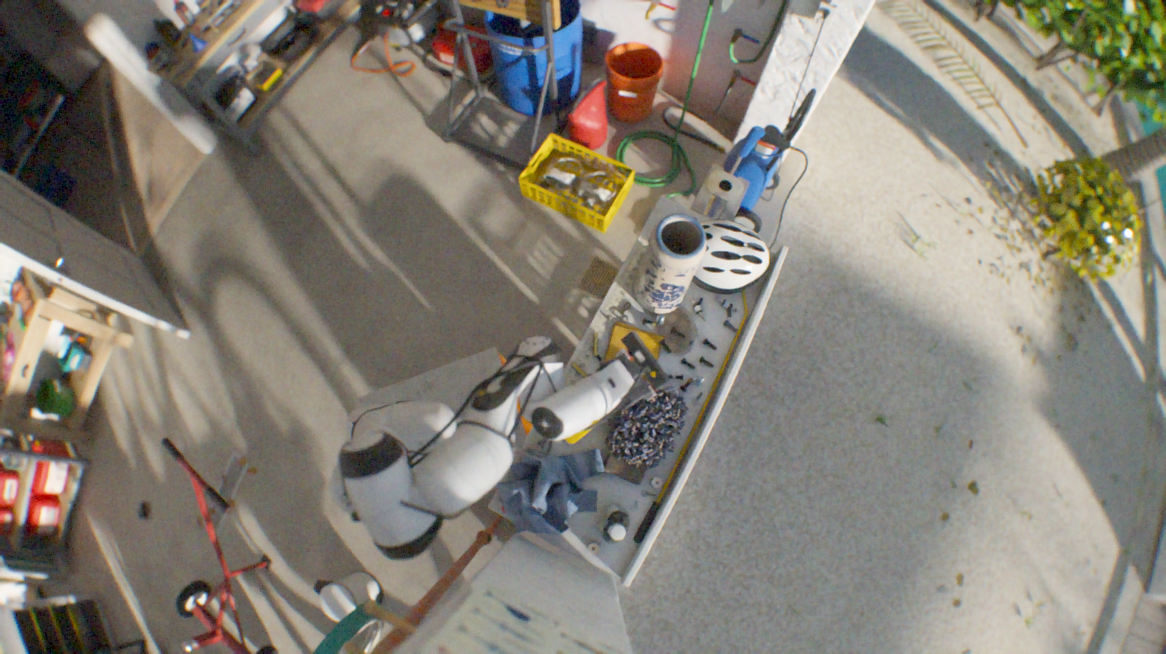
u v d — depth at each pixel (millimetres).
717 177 1413
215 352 2179
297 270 2307
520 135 2518
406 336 2207
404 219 2380
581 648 563
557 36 2009
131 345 2185
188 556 1855
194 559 1853
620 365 942
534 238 2343
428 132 2536
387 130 2548
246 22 1894
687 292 1313
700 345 1272
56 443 1811
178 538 1879
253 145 2440
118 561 1794
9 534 1260
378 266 2308
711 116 2424
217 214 2423
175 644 1684
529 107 2467
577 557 1227
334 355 2180
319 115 2605
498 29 2276
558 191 2416
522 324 2223
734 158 2038
